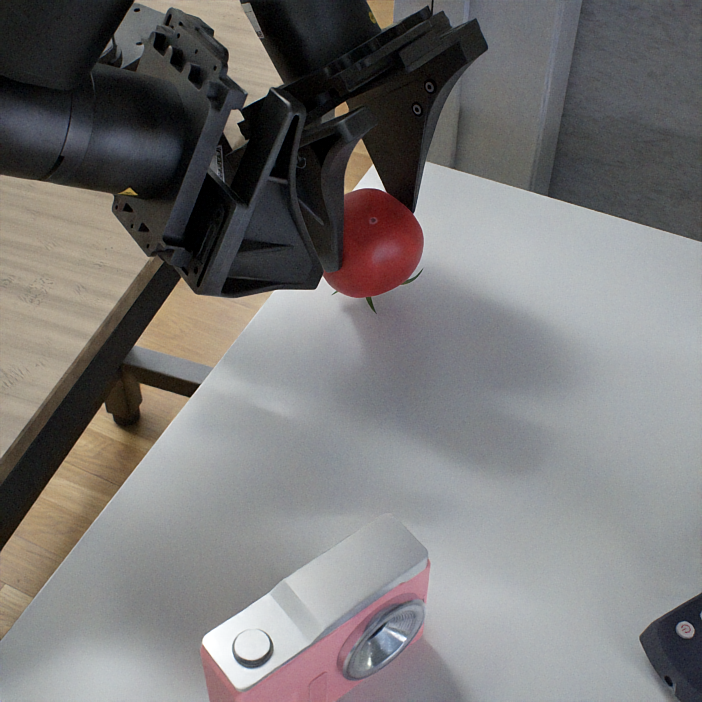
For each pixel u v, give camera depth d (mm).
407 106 593
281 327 631
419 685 478
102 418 1518
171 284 794
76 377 686
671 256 677
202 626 497
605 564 522
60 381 669
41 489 1299
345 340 624
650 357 617
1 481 630
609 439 576
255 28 546
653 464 564
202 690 475
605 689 478
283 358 614
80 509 1412
